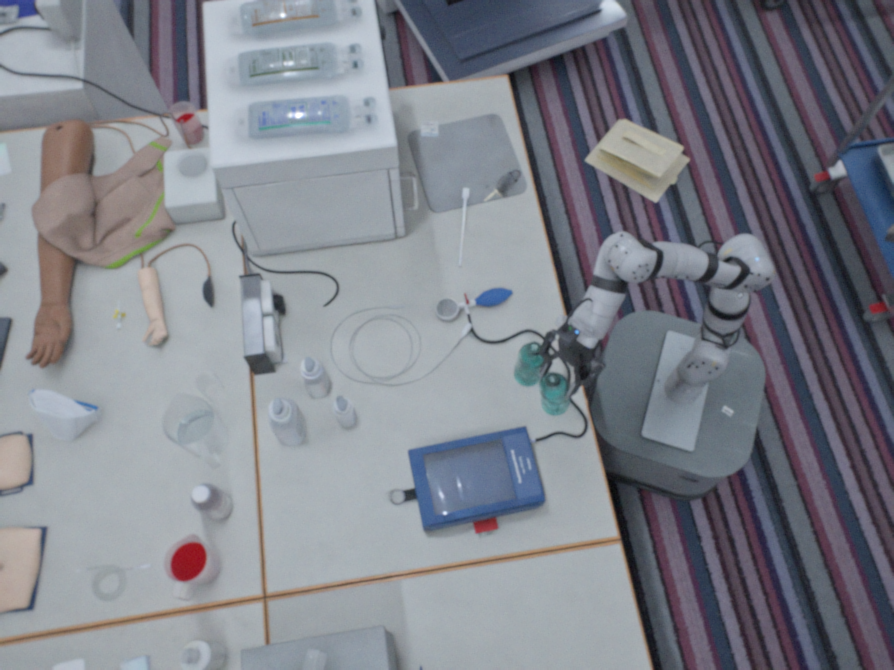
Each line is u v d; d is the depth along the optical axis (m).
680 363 2.088
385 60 3.126
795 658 2.234
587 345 1.470
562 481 1.688
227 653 1.527
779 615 2.281
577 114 3.026
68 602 1.575
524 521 1.652
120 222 1.915
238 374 1.780
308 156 1.575
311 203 1.727
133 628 1.556
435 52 2.860
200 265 1.895
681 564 2.336
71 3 2.074
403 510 1.658
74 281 1.872
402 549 1.625
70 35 2.075
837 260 2.773
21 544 1.590
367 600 1.583
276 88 1.639
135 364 1.787
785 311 2.687
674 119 3.022
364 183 1.689
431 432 1.729
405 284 1.880
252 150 1.573
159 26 3.182
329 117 1.567
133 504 1.656
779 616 2.280
